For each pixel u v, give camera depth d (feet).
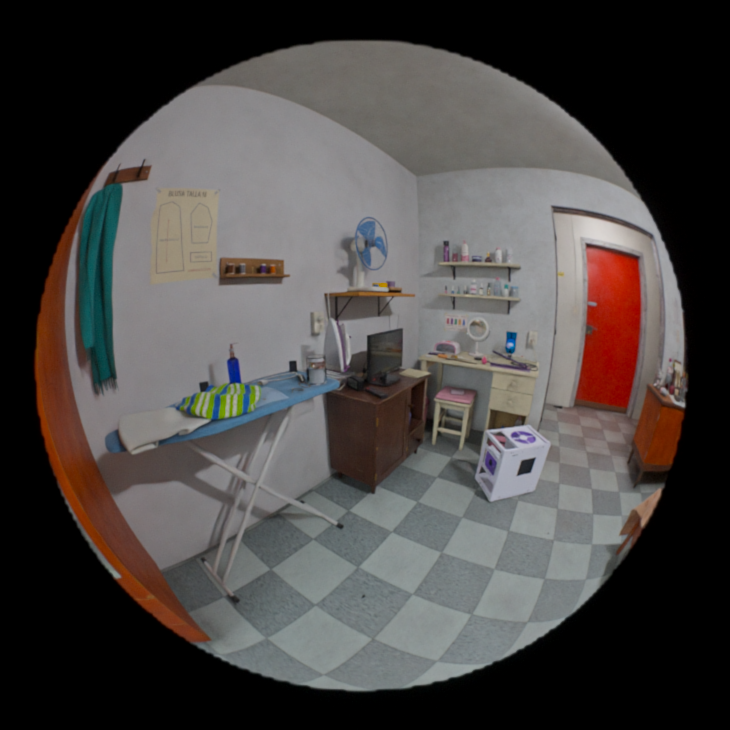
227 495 3.714
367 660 1.659
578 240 7.177
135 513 2.346
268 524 4.219
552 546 3.064
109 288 1.887
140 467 2.519
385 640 2.025
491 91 2.206
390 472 5.439
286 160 3.566
